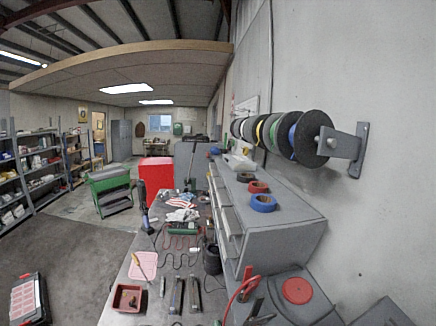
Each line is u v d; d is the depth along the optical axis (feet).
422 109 0.272
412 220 0.333
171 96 13.468
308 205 1.082
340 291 0.664
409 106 0.340
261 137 1.254
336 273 0.768
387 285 0.353
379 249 0.491
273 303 0.623
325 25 0.751
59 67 3.369
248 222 0.867
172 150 22.347
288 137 0.943
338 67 0.792
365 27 0.423
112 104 15.267
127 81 7.384
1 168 3.039
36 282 1.753
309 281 0.853
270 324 0.570
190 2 6.293
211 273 1.815
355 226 0.720
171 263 2.012
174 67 6.000
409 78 0.295
